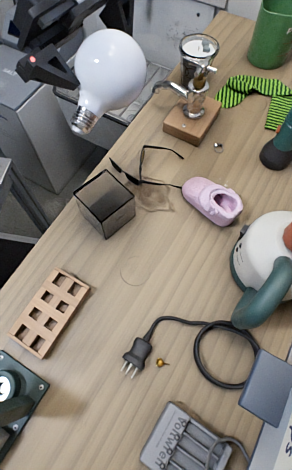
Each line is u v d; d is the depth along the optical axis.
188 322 0.485
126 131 0.675
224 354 0.476
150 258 0.546
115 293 0.520
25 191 0.933
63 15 0.287
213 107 0.661
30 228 1.552
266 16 0.645
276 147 0.585
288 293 0.435
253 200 0.593
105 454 0.423
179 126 0.639
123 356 0.462
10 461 0.422
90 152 1.726
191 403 0.448
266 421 0.187
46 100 1.196
